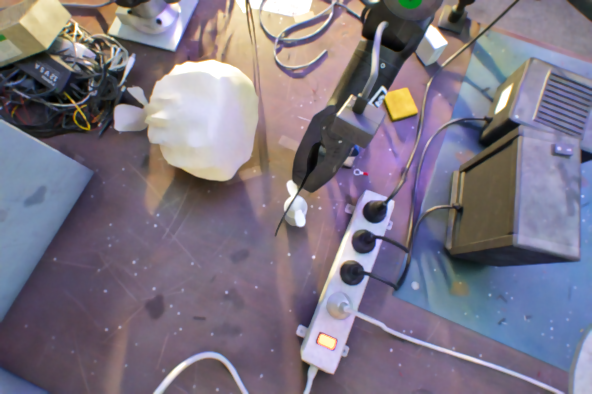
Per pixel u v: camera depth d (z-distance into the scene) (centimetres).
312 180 47.0
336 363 48.7
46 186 52.0
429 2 33.6
